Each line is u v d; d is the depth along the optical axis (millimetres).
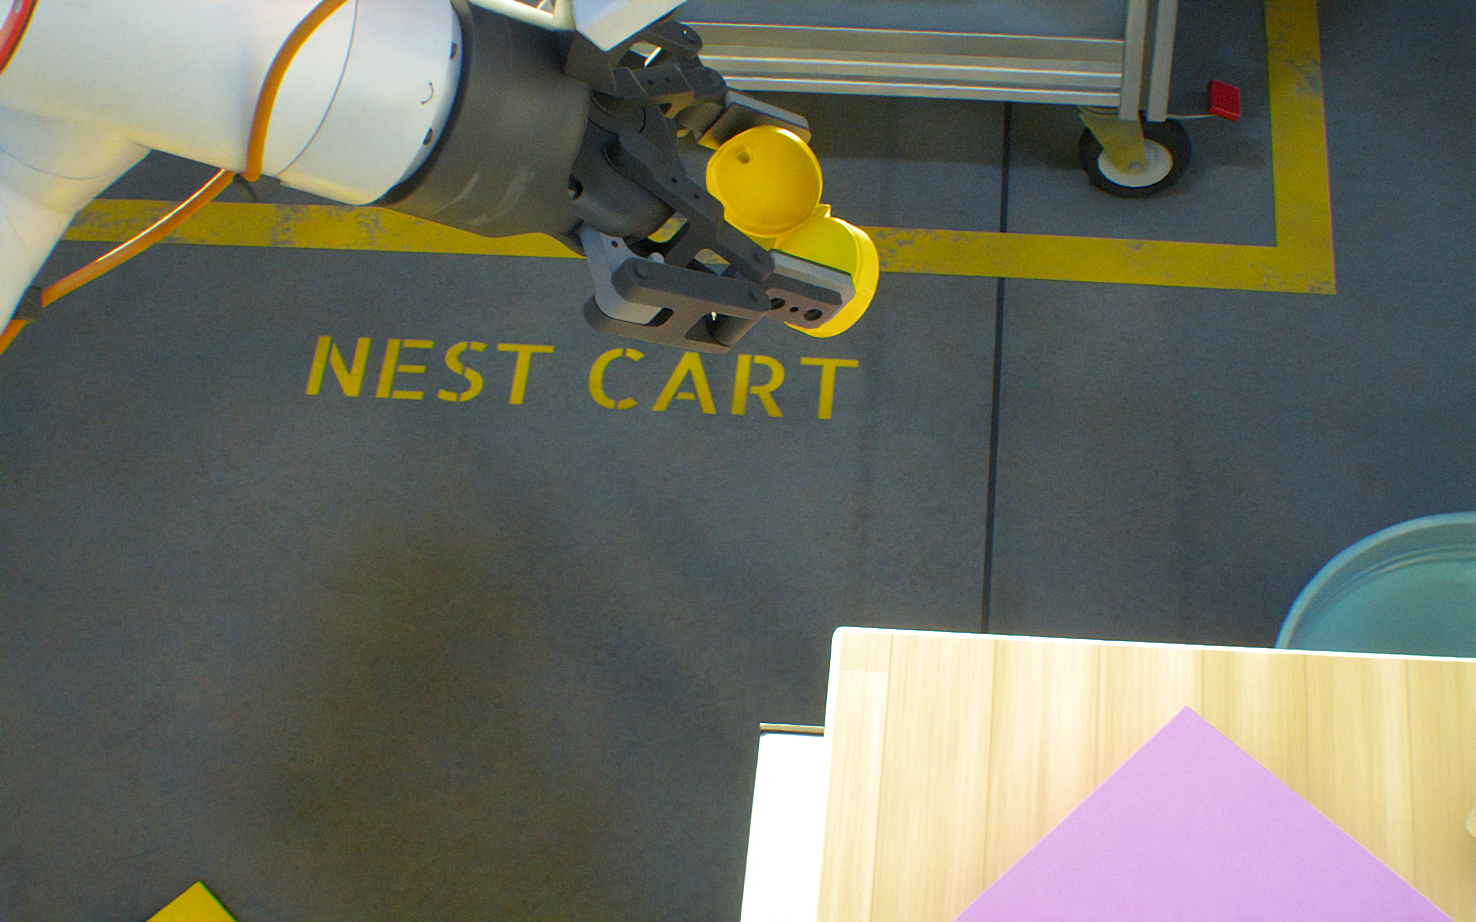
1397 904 957
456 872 1990
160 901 1985
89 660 2116
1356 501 2149
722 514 2172
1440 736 1038
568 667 2093
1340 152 2374
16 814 2034
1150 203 2347
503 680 2088
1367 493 2154
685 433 2221
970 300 2291
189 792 2040
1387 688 1052
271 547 2173
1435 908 955
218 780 2046
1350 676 1057
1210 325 2263
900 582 2125
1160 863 973
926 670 1068
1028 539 2143
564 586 2137
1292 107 2408
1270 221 2329
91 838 2019
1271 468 2173
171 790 2042
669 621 2114
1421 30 2462
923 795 1035
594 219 851
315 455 2226
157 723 2078
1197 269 2299
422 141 808
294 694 2089
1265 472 2171
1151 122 2274
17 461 2237
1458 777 1027
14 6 733
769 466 2197
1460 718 1042
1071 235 2329
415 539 2171
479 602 2132
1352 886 962
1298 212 2333
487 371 2270
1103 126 2268
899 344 2266
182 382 2279
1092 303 2283
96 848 2014
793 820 1097
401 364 2279
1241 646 2074
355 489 2203
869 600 2116
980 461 2191
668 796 2021
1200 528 2141
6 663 2117
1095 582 2116
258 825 2021
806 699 2066
